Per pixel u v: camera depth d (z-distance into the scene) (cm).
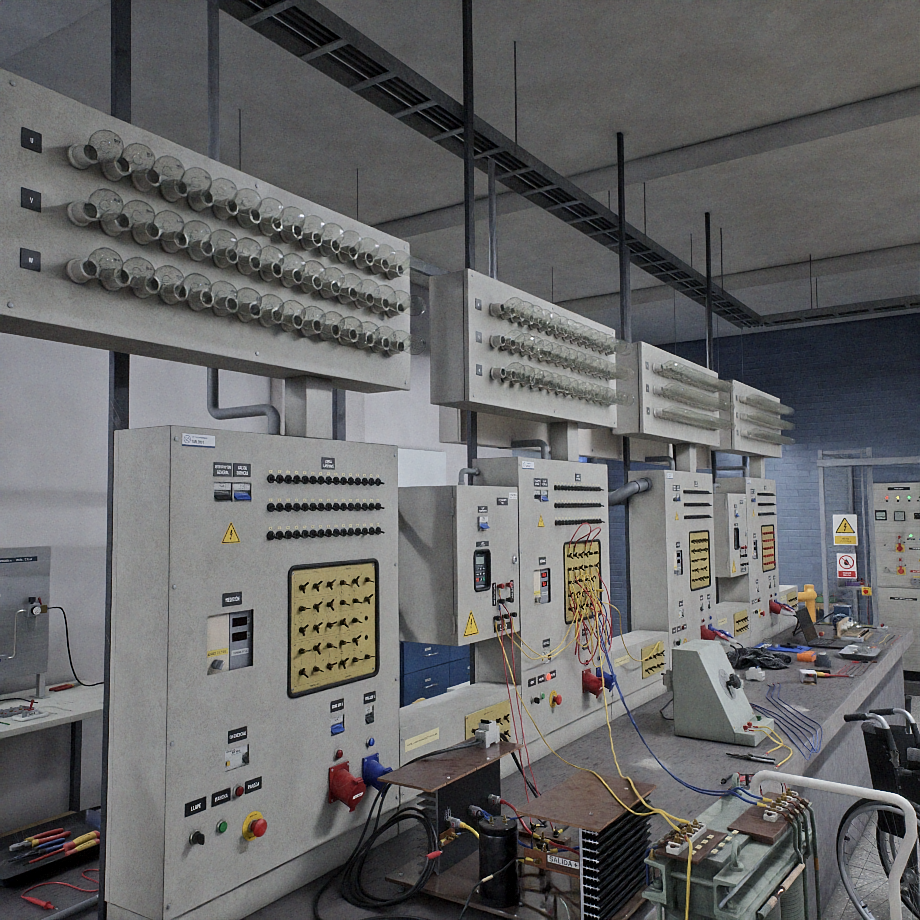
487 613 287.6
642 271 728.1
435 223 572.5
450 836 213.0
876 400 919.9
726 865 153.3
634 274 737.1
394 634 245.1
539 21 353.9
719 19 354.8
